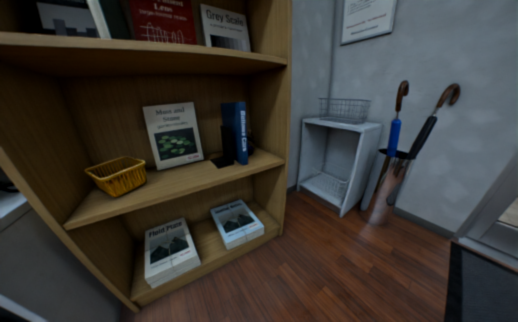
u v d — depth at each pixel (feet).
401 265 1.937
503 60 1.394
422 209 2.519
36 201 0.792
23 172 0.736
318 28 2.871
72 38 0.689
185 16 1.517
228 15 1.781
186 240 2.026
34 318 0.726
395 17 2.170
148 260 1.687
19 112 0.778
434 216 2.363
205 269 2.002
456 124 1.909
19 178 0.717
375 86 2.795
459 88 1.731
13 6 0.811
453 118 1.924
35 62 0.794
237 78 2.280
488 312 1.245
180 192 1.418
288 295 1.760
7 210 0.782
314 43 2.946
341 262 2.129
